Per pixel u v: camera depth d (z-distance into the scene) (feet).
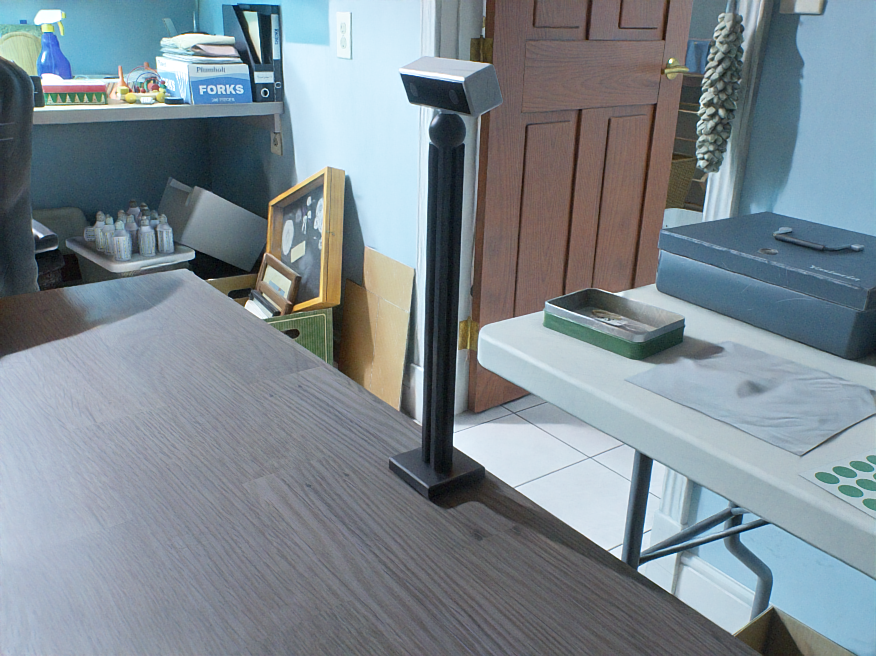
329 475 2.270
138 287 3.716
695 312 3.574
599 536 6.112
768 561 4.921
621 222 8.410
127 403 2.643
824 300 3.137
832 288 3.099
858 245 3.468
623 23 7.533
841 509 2.165
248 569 1.884
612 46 7.519
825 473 2.324
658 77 8.071
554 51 7.075
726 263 3.471
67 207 9.956
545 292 7.979
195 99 8.188
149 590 1.809
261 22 8.682
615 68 7.635
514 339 3.215
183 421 2.539
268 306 8.053
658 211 8.744
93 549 1.938
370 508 2.126
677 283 3.708
